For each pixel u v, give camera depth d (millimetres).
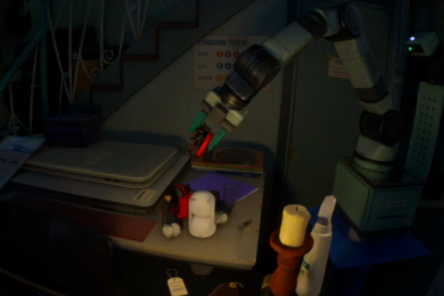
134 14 2413
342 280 990
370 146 880
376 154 853
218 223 873
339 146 1603
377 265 1555
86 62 1792
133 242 767
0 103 1552
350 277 968
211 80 1608
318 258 570
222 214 875
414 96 1750
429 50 662
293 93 1558
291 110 1587
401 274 1452
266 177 1727
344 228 940
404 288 1438
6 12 1938
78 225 557
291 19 1438
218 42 1540
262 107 1611
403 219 822
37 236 569
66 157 1107
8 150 1101
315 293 597
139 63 1619
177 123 1713
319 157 1640
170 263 713
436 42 656
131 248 790
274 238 468
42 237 567
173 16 1512
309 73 1515
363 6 1369
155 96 1685
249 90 606
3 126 1602
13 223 581
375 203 791
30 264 573
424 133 790
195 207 777
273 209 1770
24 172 1039
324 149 1622
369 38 1404
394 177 822
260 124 1640
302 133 1616
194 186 1107
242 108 646
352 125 1557
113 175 984
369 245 878
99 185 992
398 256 809
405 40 1370
